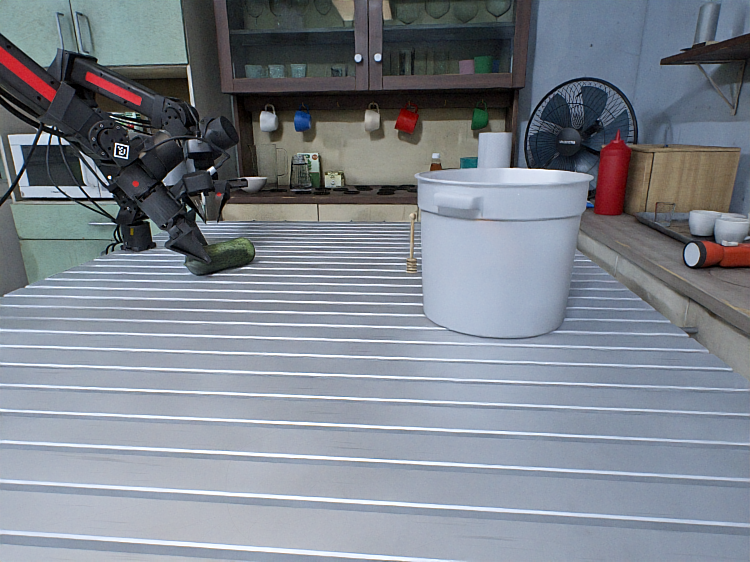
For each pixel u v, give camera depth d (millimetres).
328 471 382
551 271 598
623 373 529
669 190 1352
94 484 371
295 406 473
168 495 366
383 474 378
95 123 750
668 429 431
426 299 681
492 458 395
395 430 439
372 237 1209
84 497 358
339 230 1299
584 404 471
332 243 1150
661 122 1840
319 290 814
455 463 390
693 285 799
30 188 2041
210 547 316
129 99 997
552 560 302
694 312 809
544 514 340
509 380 517
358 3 1791
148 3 1767
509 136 1826
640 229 1231
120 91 995
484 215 567
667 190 1352
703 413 457
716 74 1505
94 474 382
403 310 720
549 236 579
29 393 502
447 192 585
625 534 321
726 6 1463
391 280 863
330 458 399
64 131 749
